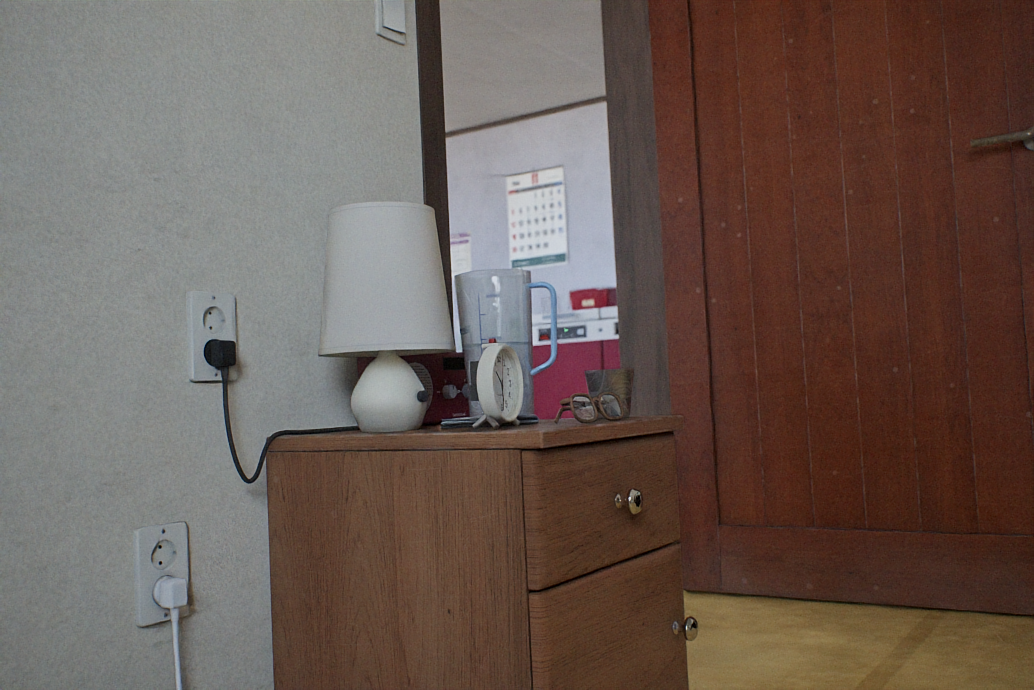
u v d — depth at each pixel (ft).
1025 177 6.892
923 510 7.252
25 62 3.761
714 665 6.064
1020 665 5.761
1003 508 6.962
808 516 7.713
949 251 7.186
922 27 7.316
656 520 4.598
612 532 4.236
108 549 3.910
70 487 3.794
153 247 4.182
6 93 3.690
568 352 17.186
